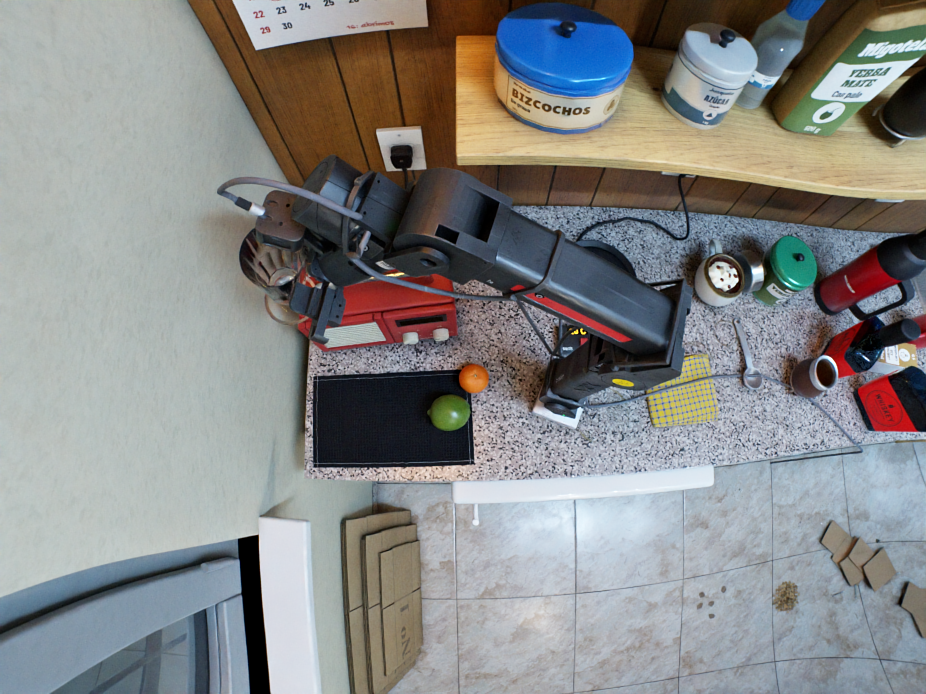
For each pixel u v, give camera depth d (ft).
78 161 1.039
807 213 3.018
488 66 1.712
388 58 1.895
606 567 5.202
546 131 1.606
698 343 2.926
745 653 4.783
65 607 1.052
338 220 1.163
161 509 1.436
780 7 1.498
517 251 1.164
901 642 4.775
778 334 2.935
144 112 1.292
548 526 5.355
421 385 2.871
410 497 5.466
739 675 4.710
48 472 0.946
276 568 2.224
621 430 2.791
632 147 1.597
